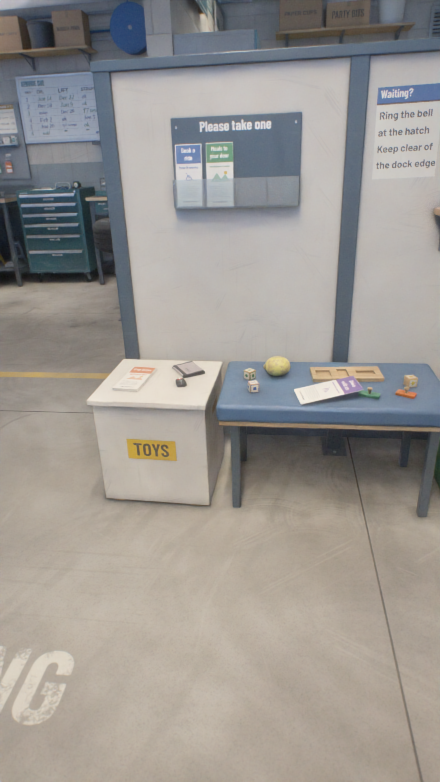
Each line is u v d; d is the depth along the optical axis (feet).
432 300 6.326
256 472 6.869
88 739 3.763
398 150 5.695
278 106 5.671
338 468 6.884
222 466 7.033
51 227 17.422
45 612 4.847
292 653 4.351
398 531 5.699
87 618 4.765
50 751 3.696
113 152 6.049
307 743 3.681
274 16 15.574
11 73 17.155
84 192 17.259
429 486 5.724
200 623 4.667
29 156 18.188
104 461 6.169
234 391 5.832
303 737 3.720
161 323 6.909
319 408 5.396
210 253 6.436
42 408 8.923
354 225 6.042
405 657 4.278
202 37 8.882
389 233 6.069
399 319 6.475
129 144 6.030
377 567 5.216
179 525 5.930
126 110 5.883
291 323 6.677
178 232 6.379
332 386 5.620
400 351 6.645
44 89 17.179
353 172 5.809
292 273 6.408
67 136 17.698
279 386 5.913
